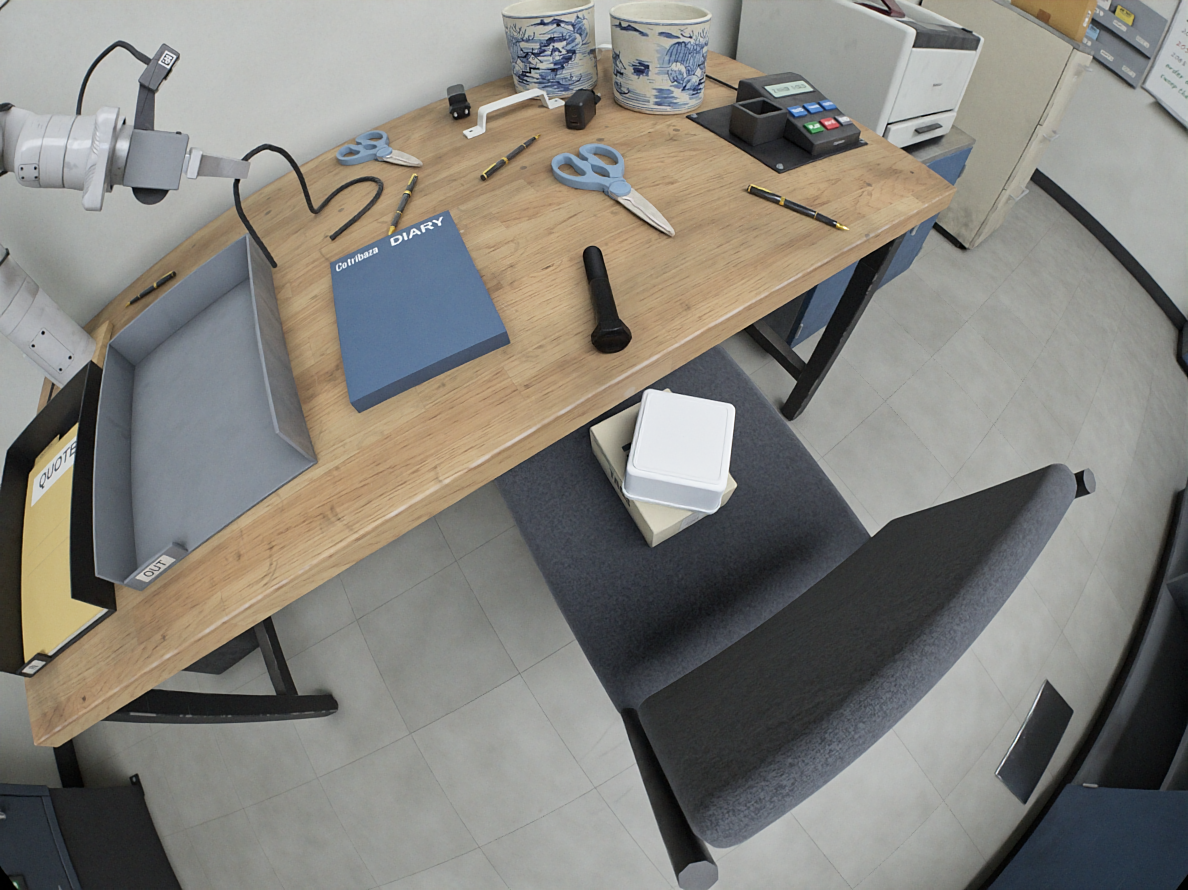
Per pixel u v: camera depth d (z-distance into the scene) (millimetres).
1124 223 1435
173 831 646
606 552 587
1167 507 913
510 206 504
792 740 196
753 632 426
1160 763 453
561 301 425
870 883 616
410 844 731
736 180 514
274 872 647
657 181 515
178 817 673
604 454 580
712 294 422
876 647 232
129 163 239
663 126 587
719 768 208
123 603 292
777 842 709
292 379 396
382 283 430
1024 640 838
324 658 942
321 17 469
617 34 518
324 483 349
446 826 758
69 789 447
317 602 1010
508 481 640
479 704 899
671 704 355
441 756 840
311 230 523
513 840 746
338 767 813
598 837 748
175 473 355
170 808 682
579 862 719
